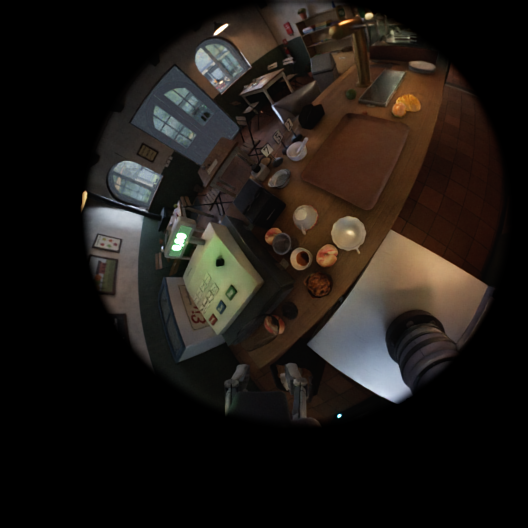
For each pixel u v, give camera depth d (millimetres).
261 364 376
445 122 1018
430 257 329
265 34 1821
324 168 533
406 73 479
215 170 1398
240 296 353
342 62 1851
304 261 427
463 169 843
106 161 1160
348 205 448
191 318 1063
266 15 1367
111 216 1377
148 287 1258
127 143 1388
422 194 1030
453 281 264
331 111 634
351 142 514
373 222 394
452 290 256
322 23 1207
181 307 1085
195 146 2747
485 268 538
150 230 2112
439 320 244
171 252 341
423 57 401
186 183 2840
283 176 622
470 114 823
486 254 565
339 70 2073
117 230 1362
